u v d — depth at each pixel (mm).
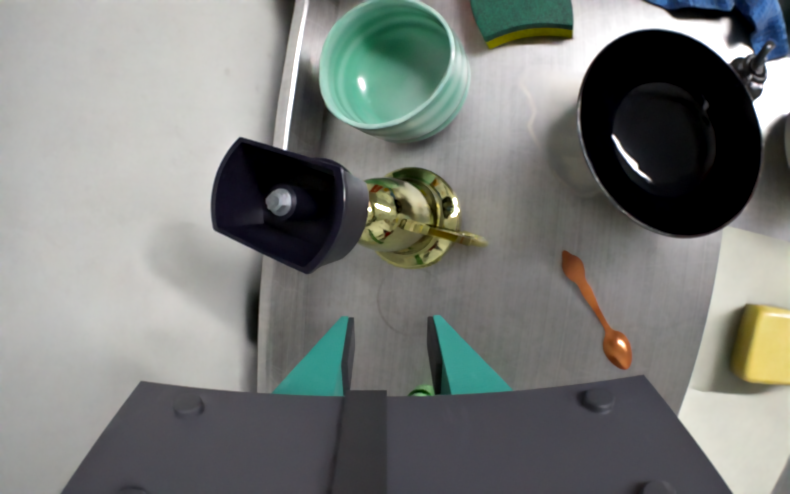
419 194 313
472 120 379
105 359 270
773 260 277
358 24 355
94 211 255
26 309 205
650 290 326
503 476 58
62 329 233
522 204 366
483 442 65
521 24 334
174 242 333
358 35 370
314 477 58
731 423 288
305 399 77
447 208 347
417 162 398
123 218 281
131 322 294
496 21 341
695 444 56
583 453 60
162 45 285
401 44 387
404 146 402
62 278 233
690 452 54
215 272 384
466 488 56
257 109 410
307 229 223
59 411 225
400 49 389
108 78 246
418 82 386
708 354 303
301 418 72
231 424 69
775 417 267
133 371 296
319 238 220
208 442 64
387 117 394
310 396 78
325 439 67
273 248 198
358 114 390
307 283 441
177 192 330
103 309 268
